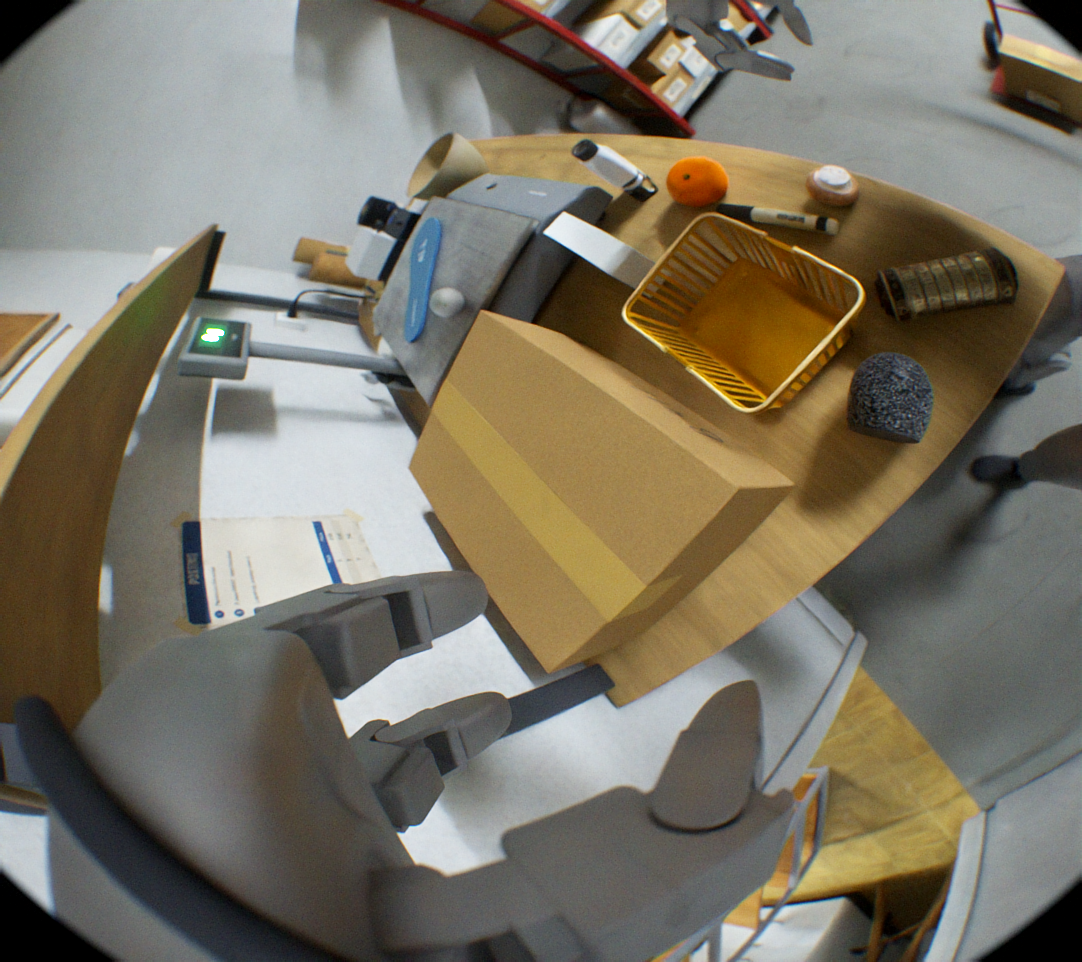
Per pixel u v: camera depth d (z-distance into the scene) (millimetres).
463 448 434
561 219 414
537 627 346
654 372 428
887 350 260
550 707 381
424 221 638
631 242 447
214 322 501
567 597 323
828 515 299
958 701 630
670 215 405
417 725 112
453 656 435
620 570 287
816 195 262
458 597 129
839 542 290
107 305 619
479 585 141
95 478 250
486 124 1247
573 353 395
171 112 591
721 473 238
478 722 123
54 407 153
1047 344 301
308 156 1043
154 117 564
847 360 286
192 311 793
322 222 1292
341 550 487
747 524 310
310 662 60
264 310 985
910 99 572
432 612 120
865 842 638
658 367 425
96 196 647
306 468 580
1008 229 525
